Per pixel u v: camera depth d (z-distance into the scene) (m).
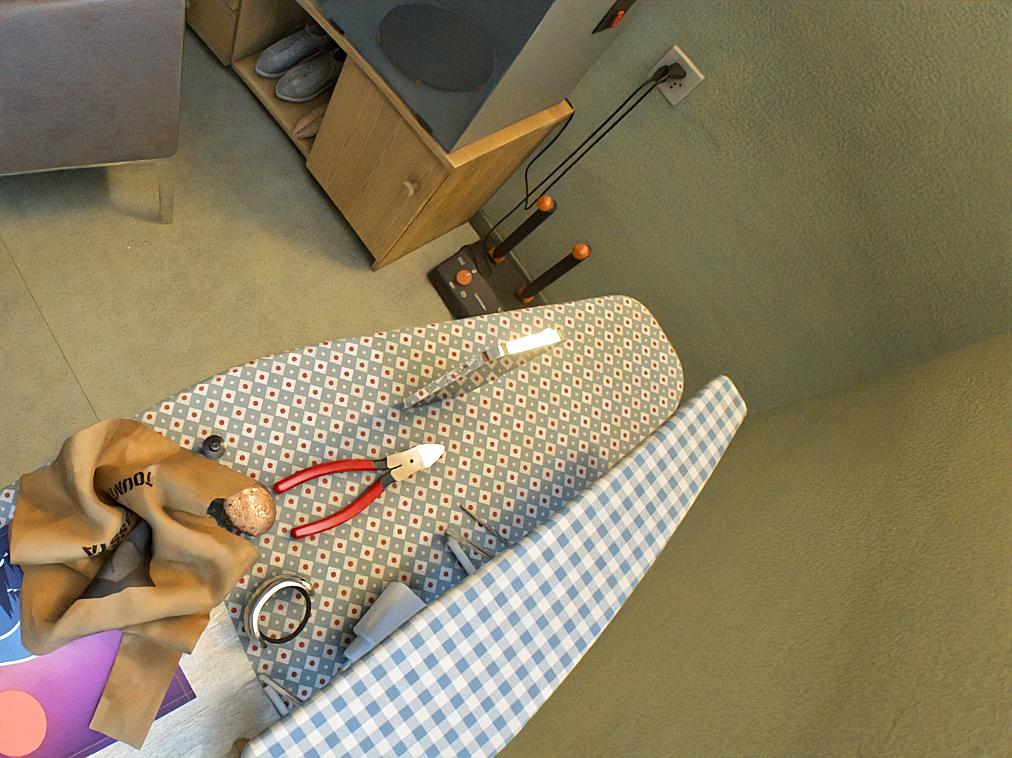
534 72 0.821
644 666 0.562
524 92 0.882
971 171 0.384
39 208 1.551
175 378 1.425
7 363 1.447
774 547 0.553
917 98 0.420
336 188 1.405
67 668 0.432
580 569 0.330
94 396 1.420
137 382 1.425
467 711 0.313
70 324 1.467
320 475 0.456
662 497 0.338
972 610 0.243
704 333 0.979
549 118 1.015
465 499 0.456
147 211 1.538
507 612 0.326
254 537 0.455
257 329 1.449
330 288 1.471
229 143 1.586
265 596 0.420
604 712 0.541
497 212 1.402
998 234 0.374
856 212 0.586
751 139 0.711
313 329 1.445
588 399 0.472
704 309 0.957
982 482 0.313
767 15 0.578
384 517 0.455
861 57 0.473
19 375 1.439
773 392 0.867
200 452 0.472
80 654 0.435
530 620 0.324
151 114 1.088
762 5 0.576
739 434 0.902
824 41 0.515
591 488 0.344
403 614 0.410
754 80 0.655
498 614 0.326
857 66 0.485
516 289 1.352
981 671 0.203
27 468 1.383
